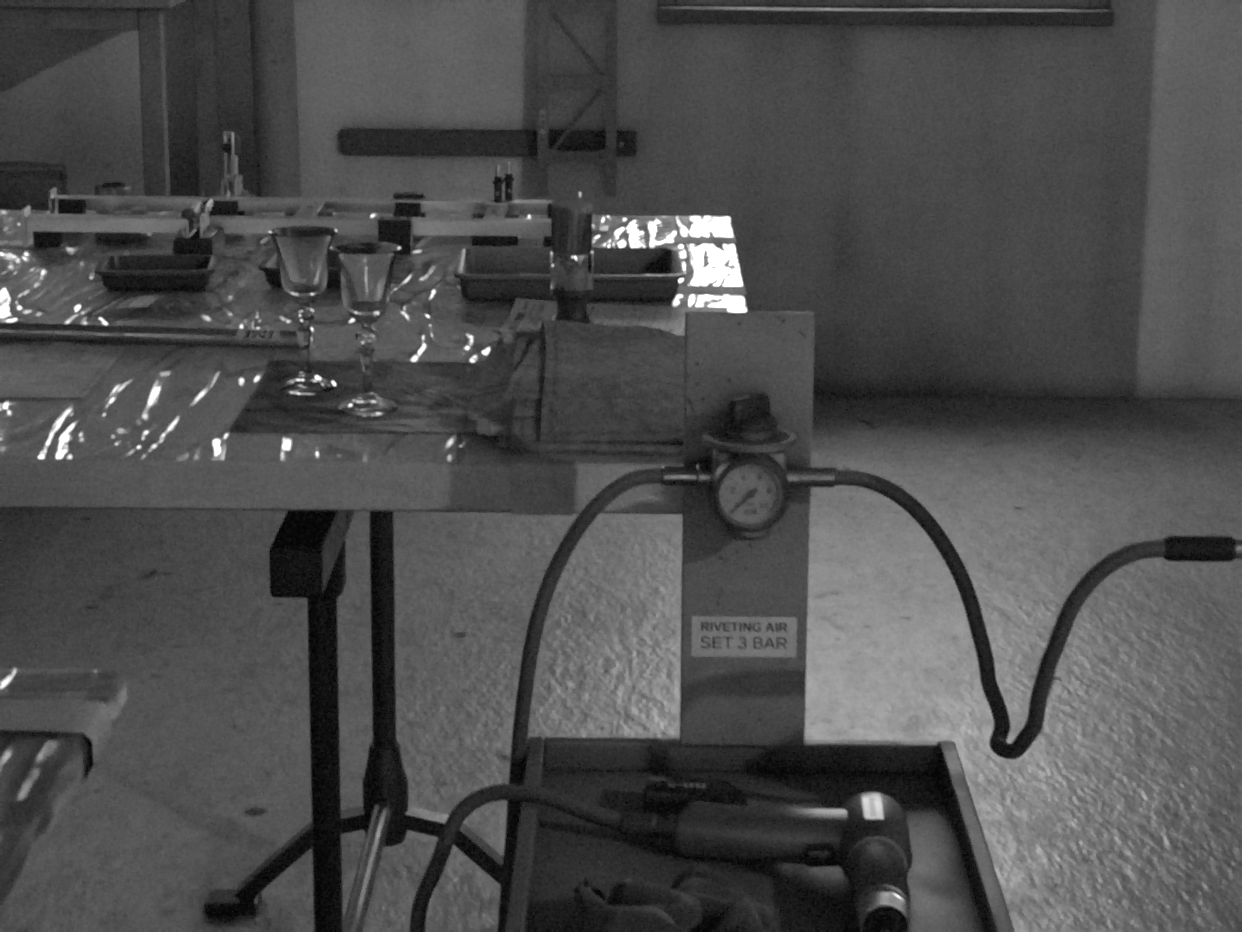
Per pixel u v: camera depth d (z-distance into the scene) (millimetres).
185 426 2219
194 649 4081
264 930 3098
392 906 3165
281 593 2292
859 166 5664
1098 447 5349
